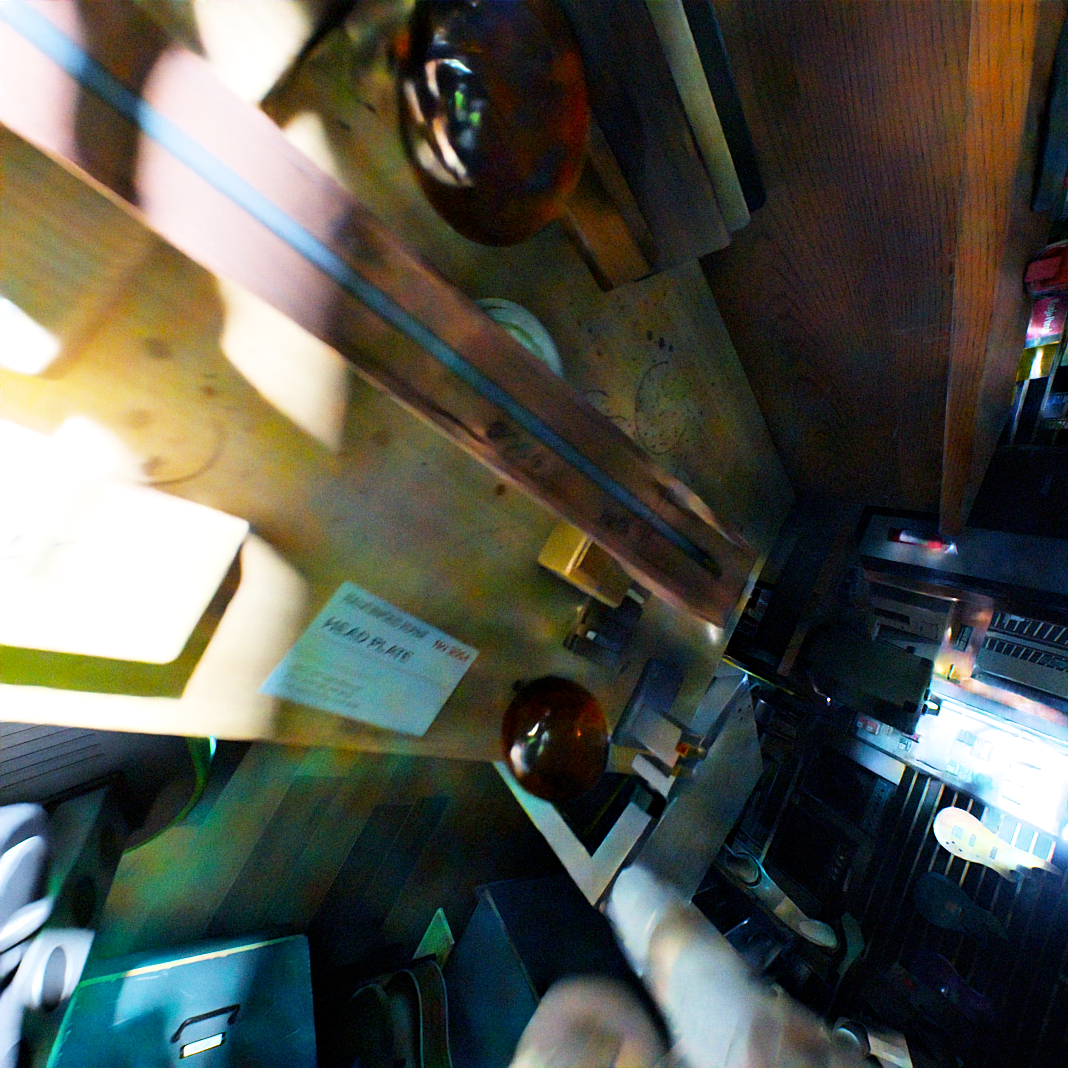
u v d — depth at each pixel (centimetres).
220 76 13.7
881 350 33.0
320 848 118.1
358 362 13.0
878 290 29.0
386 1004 119.5
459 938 167.5
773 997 6.6
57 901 47.6
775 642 131.1
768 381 42.2
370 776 123.1
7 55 9.1
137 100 10.1
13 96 9.2
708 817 76.7
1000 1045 237.0
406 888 142.7
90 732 61.7
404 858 139.0
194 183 10.8
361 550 22.0
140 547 14.8
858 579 134.5
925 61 19.0
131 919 92.3
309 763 110.1
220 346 16.5
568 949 152.4
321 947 126.1
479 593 27.7
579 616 34.4
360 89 17.4
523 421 15.8
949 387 30.1
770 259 30.9
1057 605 301.6
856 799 300.5
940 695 321.7
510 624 30.1
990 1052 238.1
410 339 13.6
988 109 17.7
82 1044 74.1
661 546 20.1
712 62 19.3
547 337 23.7
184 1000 86.3
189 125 10.6
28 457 12.8
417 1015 120.3
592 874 57.6
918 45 18.7
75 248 12.6
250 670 19.9
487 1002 138.6
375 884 133.7
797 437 48.0
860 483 49.8
